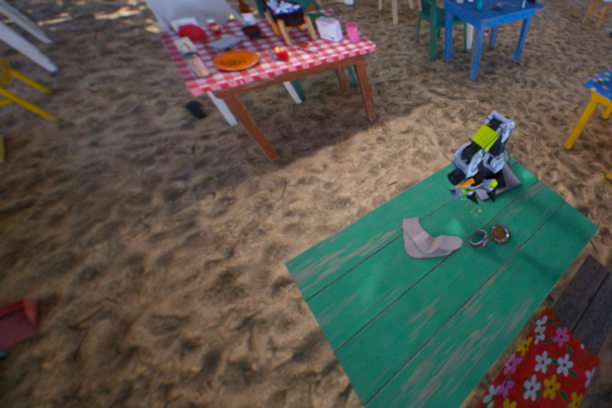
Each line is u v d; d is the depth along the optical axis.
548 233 1.139
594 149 2.704
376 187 2.020
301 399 1.229
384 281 0.917
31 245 1.444
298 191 1.896
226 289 1.456
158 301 1.378
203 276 1.477
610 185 2.409
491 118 0.953
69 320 1.280
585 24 5.012
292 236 1.693
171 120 2.127
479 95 2.996
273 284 1.505
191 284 1.444
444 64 3.303
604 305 1.284
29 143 1.813
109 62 2.427
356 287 0.892
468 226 1.102
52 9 2.797
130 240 1.535
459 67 3.312
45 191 1.636
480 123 2.687
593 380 1.447
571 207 1.248
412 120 2.556
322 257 0.936
